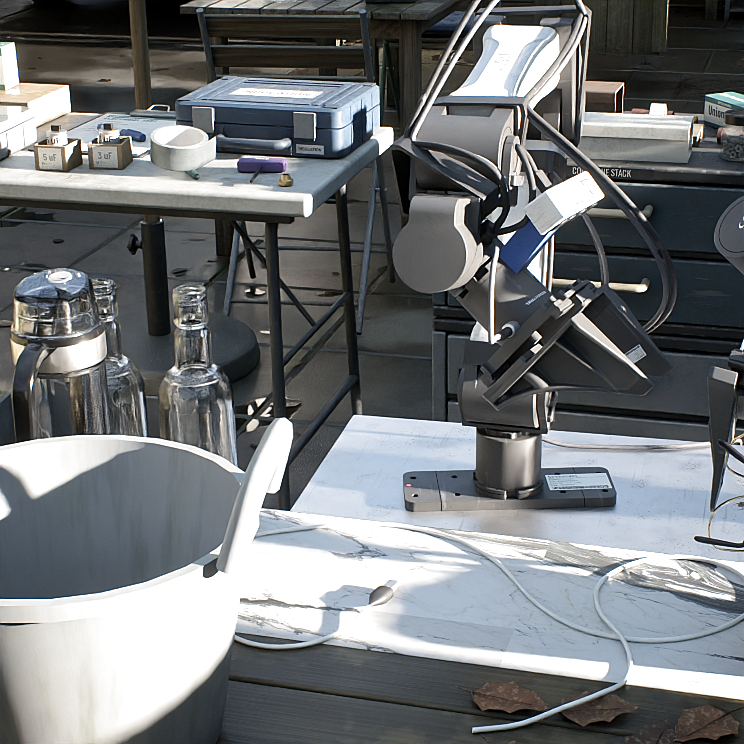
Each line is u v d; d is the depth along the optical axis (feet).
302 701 3.809
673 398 8.594
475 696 3.789
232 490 3.656
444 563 4.426
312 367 13.180
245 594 4.286
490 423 5.054
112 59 26.050
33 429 4.099
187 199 8.910
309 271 15.551
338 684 3.875
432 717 3.738
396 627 4.114
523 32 4.706
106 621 3.178
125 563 3.906
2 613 3.120
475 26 4.183
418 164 4.182
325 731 3.693
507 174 4.151
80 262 15.946
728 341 8.426
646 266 8.383
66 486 3.865
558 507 5.082
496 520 5.012
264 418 12.240
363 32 13.025
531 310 4.145
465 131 4.156
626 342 4.221
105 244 16.552
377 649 4.016
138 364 12.715
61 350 4.174
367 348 13.566
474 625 4.116
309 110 9.417
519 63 4.522
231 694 3.843
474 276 4.200
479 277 4.196
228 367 12.820
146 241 12.900
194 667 3.388
